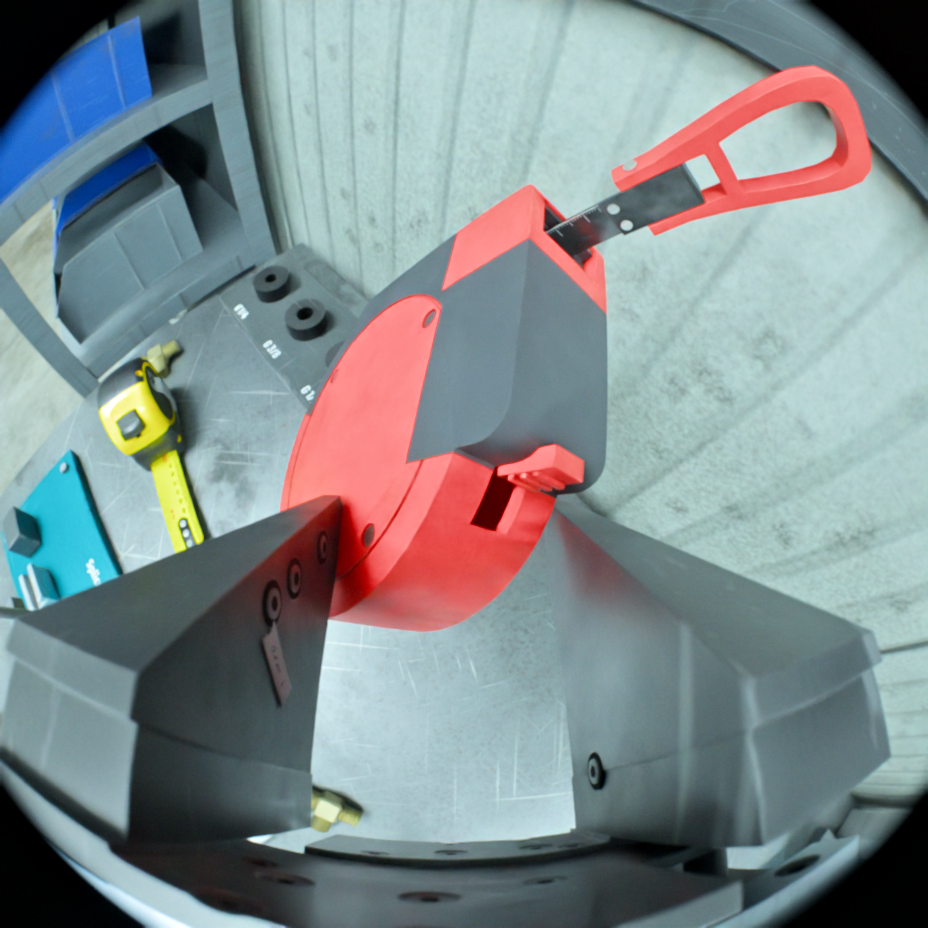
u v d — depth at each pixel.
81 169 0.210
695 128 0.068
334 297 0.413
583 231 0.108
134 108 0.223
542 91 0.159
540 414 0.085
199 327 0.395
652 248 0.187
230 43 0.221
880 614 0.174
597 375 0.105
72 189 0.382
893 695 0.175
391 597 0.097
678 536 0.325
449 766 0.268
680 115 0.123
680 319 0.204
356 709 0.278
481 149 0.217
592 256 0.121
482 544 0.098
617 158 0.163
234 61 0.245
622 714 0.056
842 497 0.173
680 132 0.072
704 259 0.168
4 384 1.172
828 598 0.215
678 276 0.187
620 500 0.361
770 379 0.179
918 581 0.137
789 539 0.224
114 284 0.392
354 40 0.195
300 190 0.417
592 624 0.075
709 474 0.257
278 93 0.299
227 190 0.497
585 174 0.184
